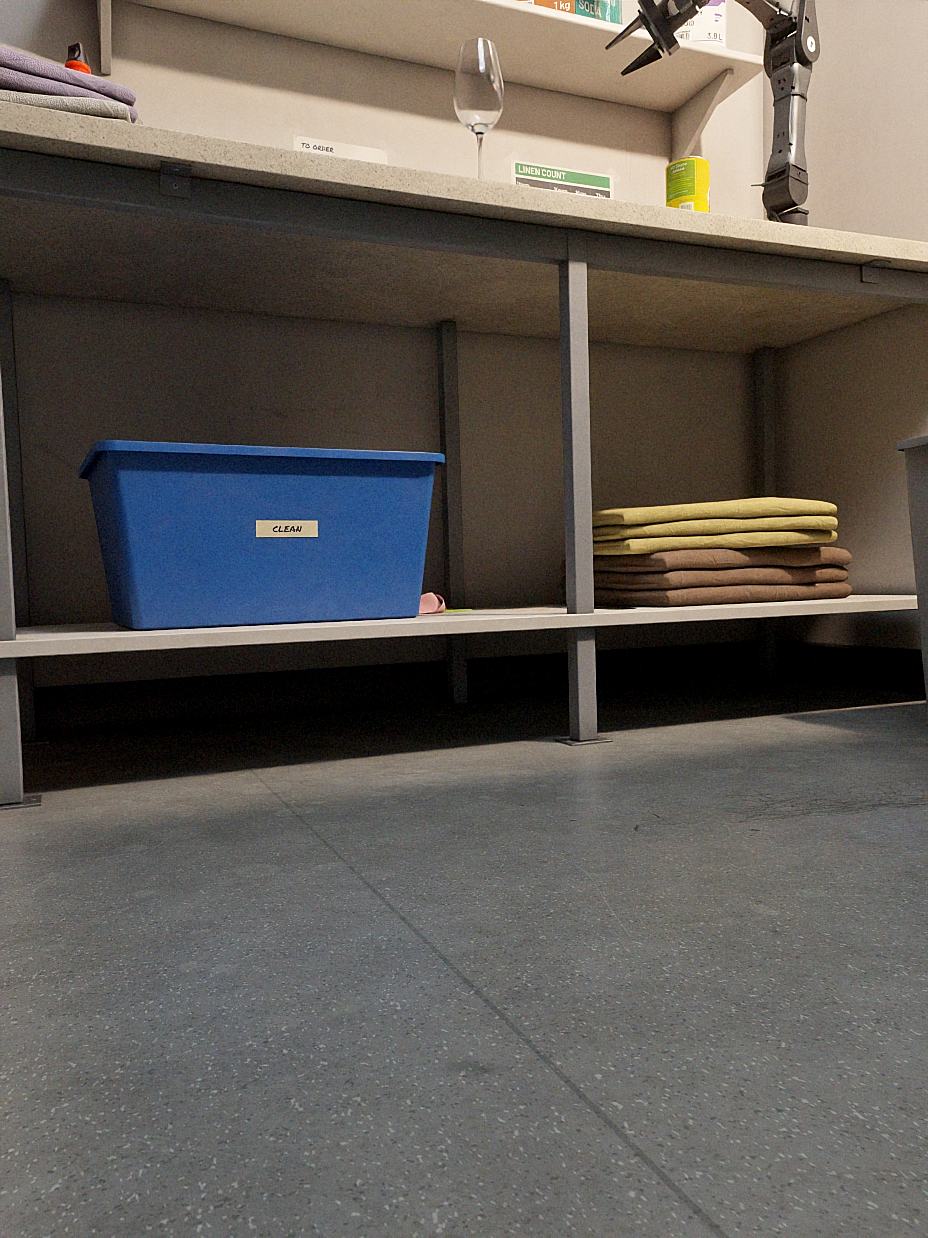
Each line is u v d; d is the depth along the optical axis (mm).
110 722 1929
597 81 2247
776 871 900
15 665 1271
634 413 2403
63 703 1897
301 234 1433
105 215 1480
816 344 2382
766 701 2080
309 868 952
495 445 2254
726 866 919
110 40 1845
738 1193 440
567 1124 496
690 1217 425
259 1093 536
